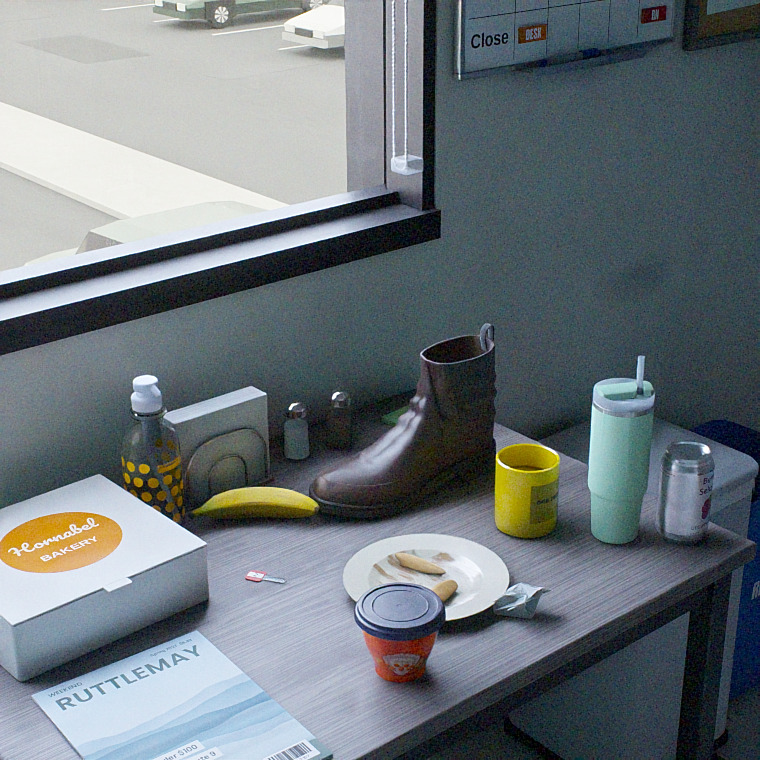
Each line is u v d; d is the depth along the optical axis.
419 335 2.170
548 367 2.402
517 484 1.713
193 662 1.494
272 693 1.448
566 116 2.237
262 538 1.748
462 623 1.567
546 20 2.121
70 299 1.743
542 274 2.317
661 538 1.741
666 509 1.710
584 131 2.276
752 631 2.579
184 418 1.781
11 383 1.724
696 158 2.495
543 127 2.210
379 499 1.787
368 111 2.156
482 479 1.893
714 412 2.789
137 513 1.656
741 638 2.560
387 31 2.053
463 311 2.219
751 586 2.512
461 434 1.852
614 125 2.321
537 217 2.265
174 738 1.374
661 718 2.325
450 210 2.131
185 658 1.501
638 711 2.274
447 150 2.088
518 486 1.714
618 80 2.293
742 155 2.584
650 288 2.524
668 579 1.651
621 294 2.473
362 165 2.203
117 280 1.809
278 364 1.999
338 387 2.090
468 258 2.189
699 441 2.347
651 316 2.552
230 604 1.607
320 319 2.025
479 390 1.843
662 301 2.560
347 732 1.388
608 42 2.227
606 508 1.707
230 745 1.364
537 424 2.430
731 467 2.260
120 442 1.860
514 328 2.312
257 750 1.356
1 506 1.769
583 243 2.362
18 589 1.500
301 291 1.986
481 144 2.131
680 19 2.348
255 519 1.794
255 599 1.617
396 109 2.083
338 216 2.071
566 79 2.211
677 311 2.600
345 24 2.144
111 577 1.521
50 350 1.746
